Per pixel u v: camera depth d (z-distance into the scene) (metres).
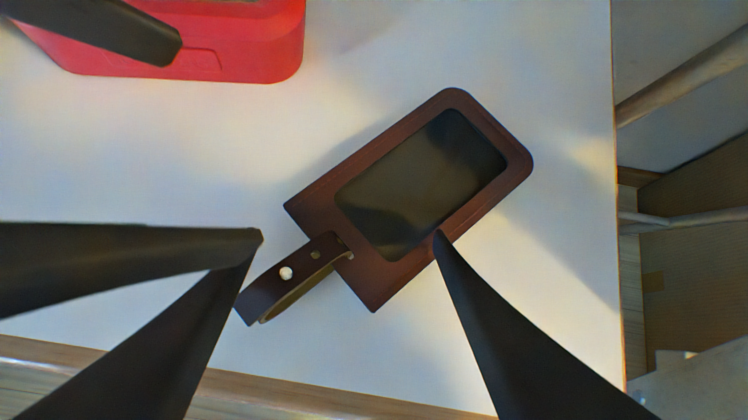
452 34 0.219
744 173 0.735
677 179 0.890
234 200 0.180
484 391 0.163
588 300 0.178
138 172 0.181
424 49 0.215
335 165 0.189
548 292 0.178
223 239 0.071
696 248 0.808
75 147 0.182
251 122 0.193
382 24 0.218
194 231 0.067
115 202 0.176
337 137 0.194
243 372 0.158
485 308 0.112
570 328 0.174
